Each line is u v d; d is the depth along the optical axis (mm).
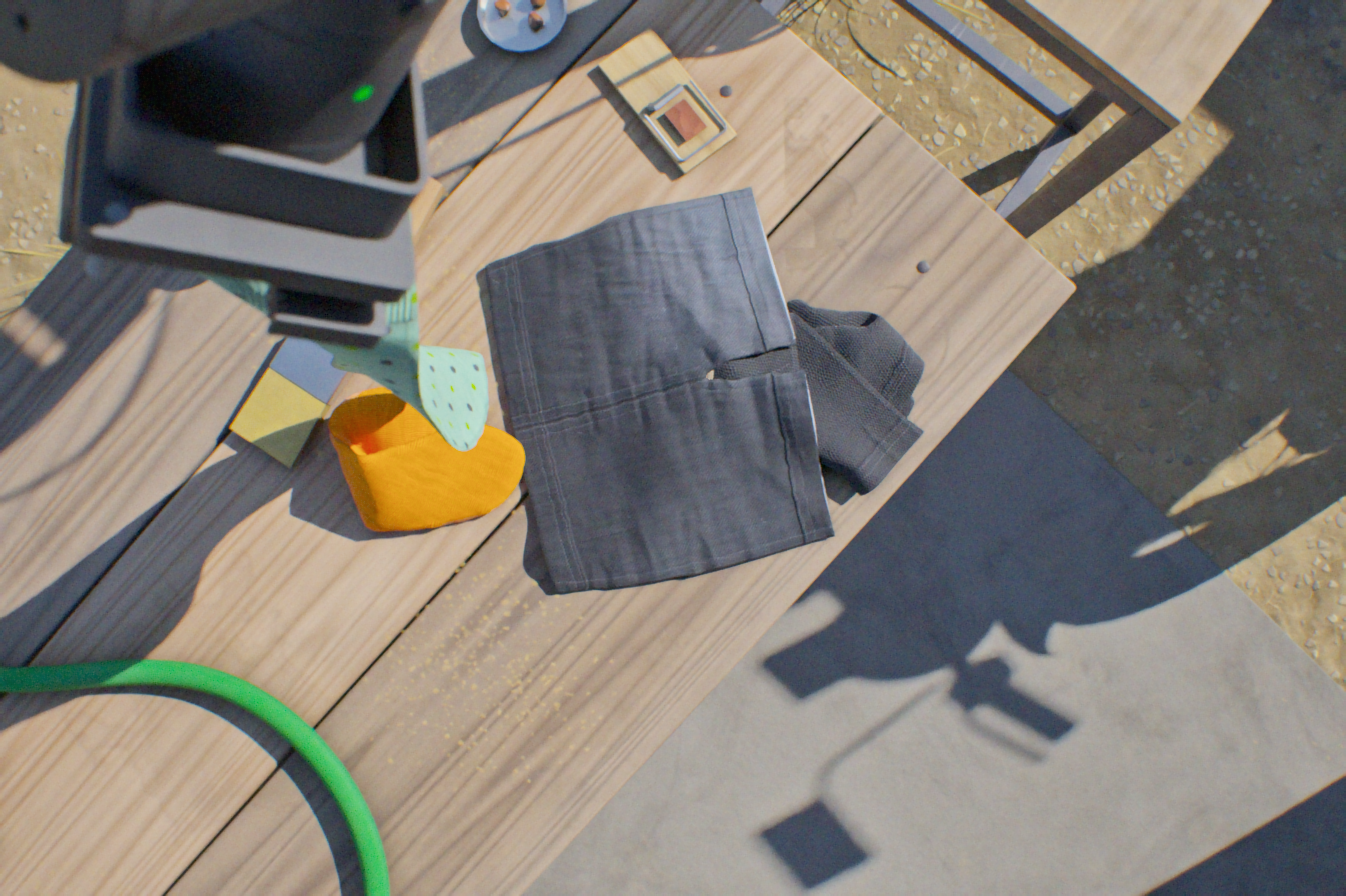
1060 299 782
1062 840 1538
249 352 778
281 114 220
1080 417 1562
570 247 775
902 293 781
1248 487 1560
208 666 761
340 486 775
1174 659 1548
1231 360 1566
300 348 763
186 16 145
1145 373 1565
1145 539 1553
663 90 778
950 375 779
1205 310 1568
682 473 756
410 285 243
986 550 1552
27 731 767
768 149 784
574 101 785
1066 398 1563
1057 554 1552
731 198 780
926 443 778
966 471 1555
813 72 786
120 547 773
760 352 751
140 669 752
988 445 1557
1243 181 1575
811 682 1544
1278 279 1570
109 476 774
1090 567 1552
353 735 769
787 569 774
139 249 211
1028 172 1436
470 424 579
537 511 771
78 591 771
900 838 1537
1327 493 1560
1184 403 1563
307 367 762
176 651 770
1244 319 1568
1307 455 1562
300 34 202
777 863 1535
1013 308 781
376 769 768
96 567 772
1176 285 1569
